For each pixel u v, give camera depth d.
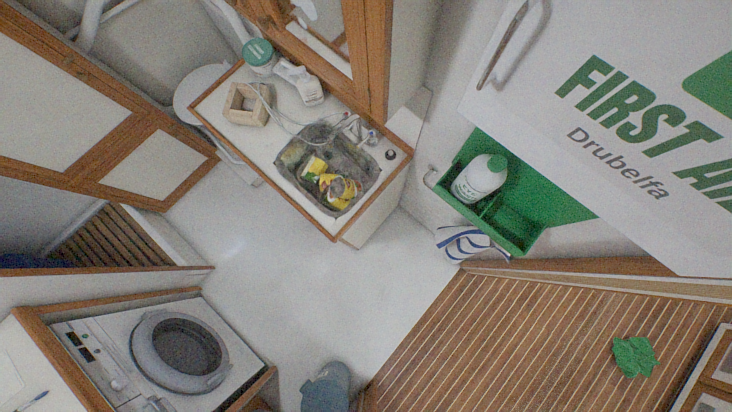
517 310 1.678
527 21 0.243
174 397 1.032
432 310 1.686
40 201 1.420
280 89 1.066
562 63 0.249
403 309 1.691
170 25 1.357
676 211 0.285
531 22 0.241
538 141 0.344
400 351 1.639
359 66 0.474
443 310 1.685
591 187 0.342
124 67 1.324
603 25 0.207
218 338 1.418
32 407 0.801
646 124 0.240
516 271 1.044
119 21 1.199
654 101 0.222
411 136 0.874
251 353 1.602
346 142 1.016
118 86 1.155
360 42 0.416
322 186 1.057
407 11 0.368
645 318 1.656
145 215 1.675
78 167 1.244
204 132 1.868
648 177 0.277
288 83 1.072
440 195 0.782
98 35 1.176
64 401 0.803
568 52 0.238
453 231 1.076
